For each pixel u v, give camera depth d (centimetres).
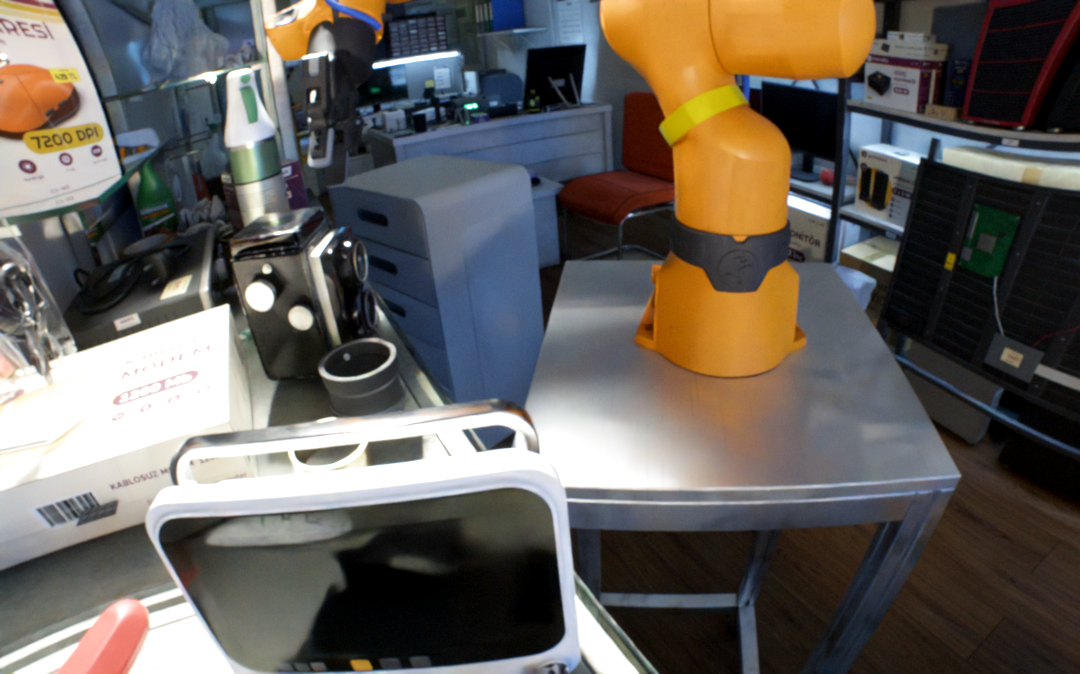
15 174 41.7
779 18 37.4
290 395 48.2
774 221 48.9
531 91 342.9
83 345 49.3
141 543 32.2
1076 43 125.2
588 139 373.4
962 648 102.9
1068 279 122.0
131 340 44.3
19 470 28.6
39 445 30.8
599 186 277.6
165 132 142.6
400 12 479.6
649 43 45.4
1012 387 135.3
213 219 96.8
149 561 30.8
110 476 30.0
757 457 44.3
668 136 50.1
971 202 143.0
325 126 48.8
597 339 62.8
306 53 51.7
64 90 44.4
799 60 39.3
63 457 29.6
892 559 43.9
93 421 33.1
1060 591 112.3
